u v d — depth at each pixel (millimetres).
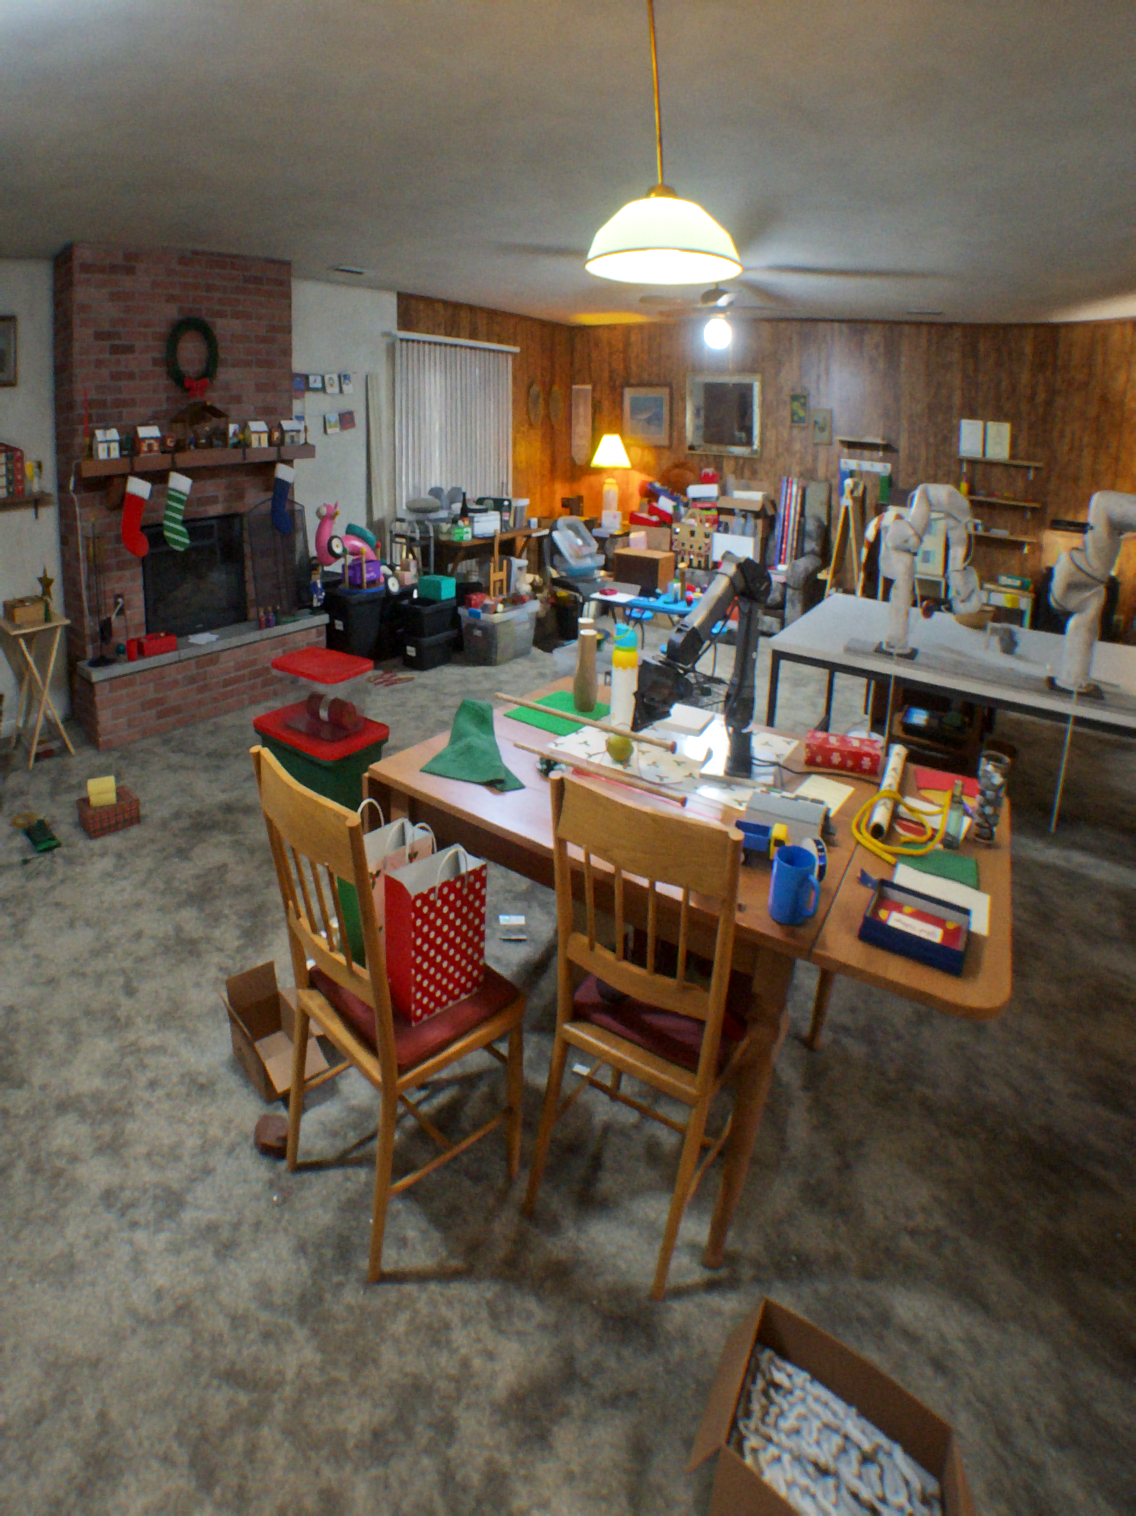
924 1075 1713
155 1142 1733
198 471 4804
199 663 4673
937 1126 1553
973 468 5440
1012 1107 1565
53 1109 1783
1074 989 1910
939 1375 1090
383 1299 1358
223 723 4677
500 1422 1102
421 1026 1472
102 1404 1103
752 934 1192
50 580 3917
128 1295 1313
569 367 8587
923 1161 1471
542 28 1955
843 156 2539
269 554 5243
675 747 1376
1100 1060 1669
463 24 1958
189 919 2720
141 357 4405
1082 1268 1233
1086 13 1488
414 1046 1418
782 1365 1010
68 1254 1381
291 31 1969
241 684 4929
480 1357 1225
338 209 3912
